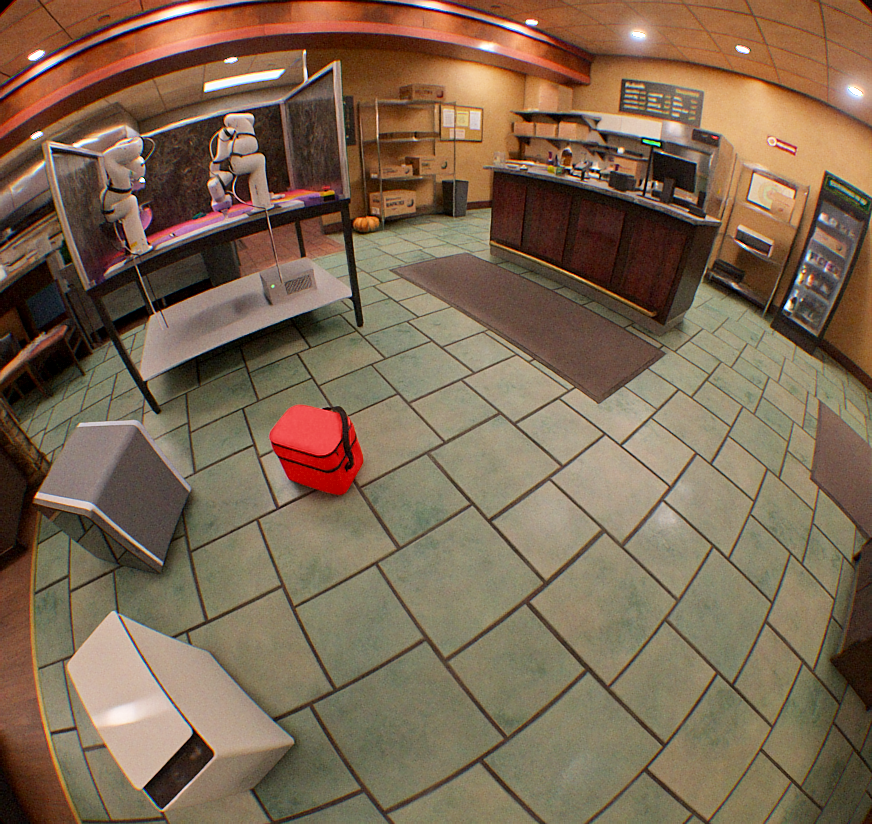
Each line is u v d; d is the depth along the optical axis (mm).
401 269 3037
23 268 1310
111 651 437
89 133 1848
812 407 1710
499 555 1147
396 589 1061
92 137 1919
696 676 745
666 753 577
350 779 604
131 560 908
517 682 831
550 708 762
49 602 769
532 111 3900
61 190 741
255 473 1393
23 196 1605
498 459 1458
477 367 1926
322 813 507
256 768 506
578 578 1068
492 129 4402
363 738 705
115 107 1715
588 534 1189
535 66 2838
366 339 2157
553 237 2648
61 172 708
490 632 953
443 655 903
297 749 655
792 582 889
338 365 1952
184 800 272
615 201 2027
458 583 1076
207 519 1212
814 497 1169
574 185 2114
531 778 604
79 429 930
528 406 1696
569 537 1185
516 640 929
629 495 1303
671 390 1802
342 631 948
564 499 1306
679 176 1694
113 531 783
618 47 2321
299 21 1464
